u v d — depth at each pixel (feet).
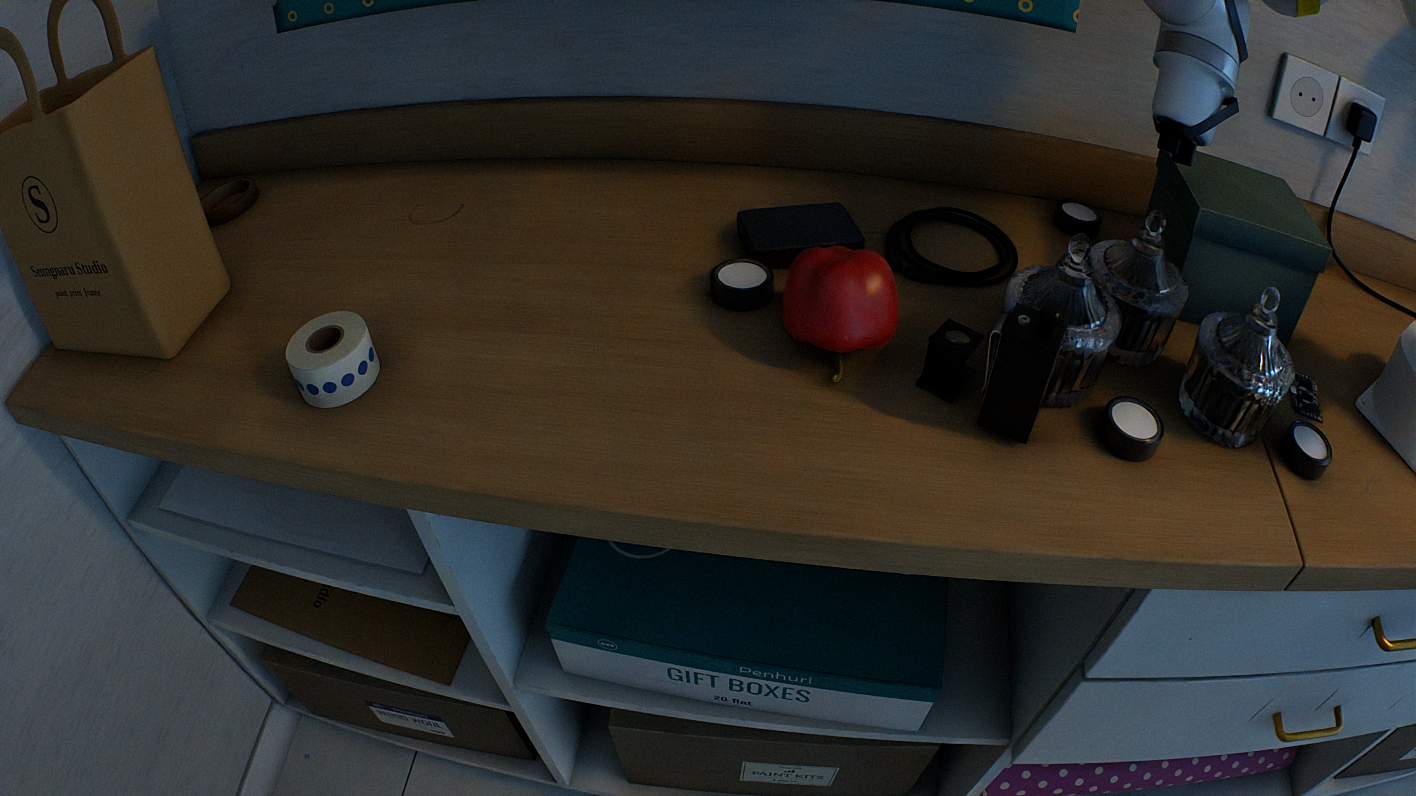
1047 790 3.270
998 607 2.929
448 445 1.718
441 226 2.401
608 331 1.986
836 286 1.720
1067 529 1.513
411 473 1.660
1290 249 1.711
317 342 1.832
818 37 2.302
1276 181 1.930
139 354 1.994
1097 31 2.061
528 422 1.765
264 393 1.862
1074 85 2.222
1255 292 1.857
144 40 2.331
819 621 2.527
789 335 1.960
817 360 1.893
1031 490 1.591
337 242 2.382
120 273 1.746
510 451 1.703
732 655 2.447
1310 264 1.714
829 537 1.537
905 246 2.248
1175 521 1.508
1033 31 2.125
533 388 1.844
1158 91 1.628
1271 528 1.469
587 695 2.722
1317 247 1.669
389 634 3.158
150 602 2.880
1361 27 1.652
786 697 2.545
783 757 3.129
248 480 2.749
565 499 1.606
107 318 1.906
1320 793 3.059
